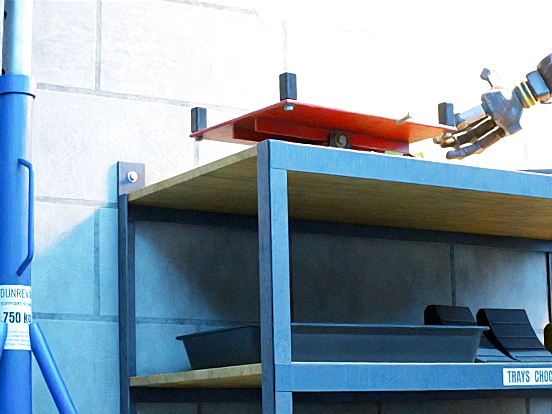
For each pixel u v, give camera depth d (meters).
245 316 2.733
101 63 2.644
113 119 2.639
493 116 2.738
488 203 2.693
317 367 2.133
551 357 2.831
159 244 2.651
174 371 2.623
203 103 2.760
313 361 2.299
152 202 2.596
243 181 2.407
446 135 2.582
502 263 3.141
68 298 2.525
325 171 2.203
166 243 2.660
